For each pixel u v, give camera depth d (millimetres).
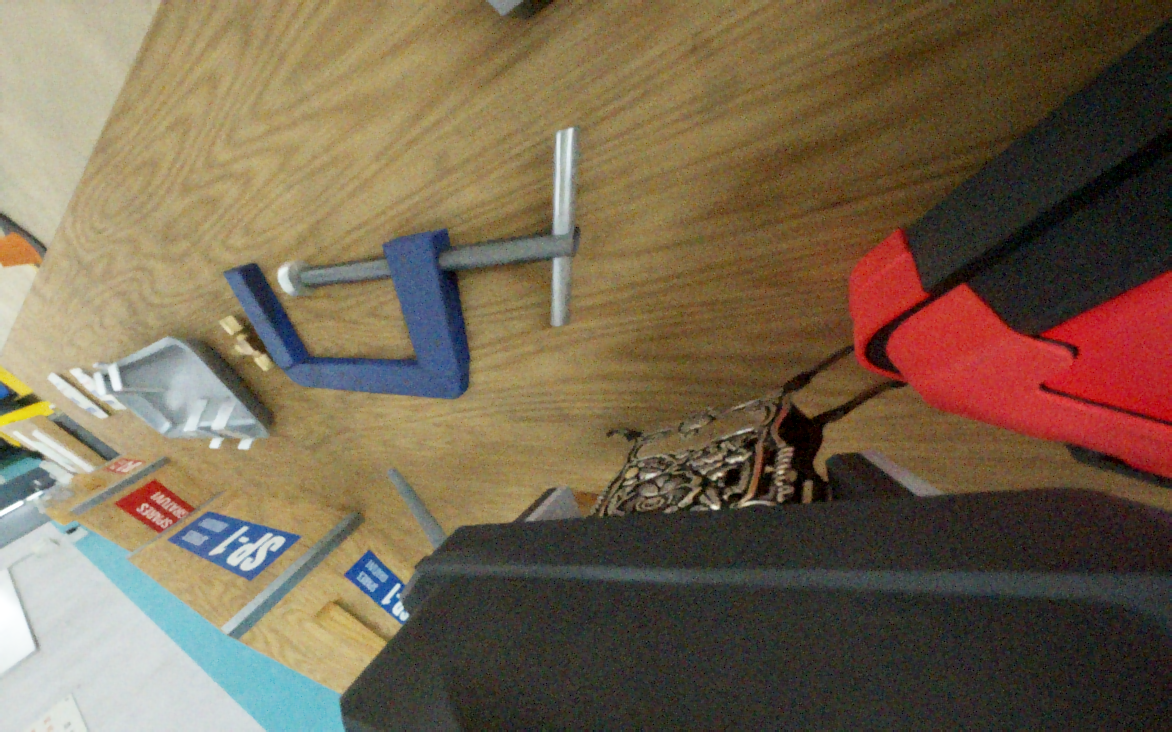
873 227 106
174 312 318
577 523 84
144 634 1048
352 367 244
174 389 452
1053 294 56
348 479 423
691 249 128
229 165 185
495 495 307
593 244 140
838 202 105
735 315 137
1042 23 76
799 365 140
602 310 157
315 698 700
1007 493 51
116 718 829
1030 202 65
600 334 165
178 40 152
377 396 277
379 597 532
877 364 85
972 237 72
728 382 156
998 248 65
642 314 151
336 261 200
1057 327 55
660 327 152
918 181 97
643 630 53
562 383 194
